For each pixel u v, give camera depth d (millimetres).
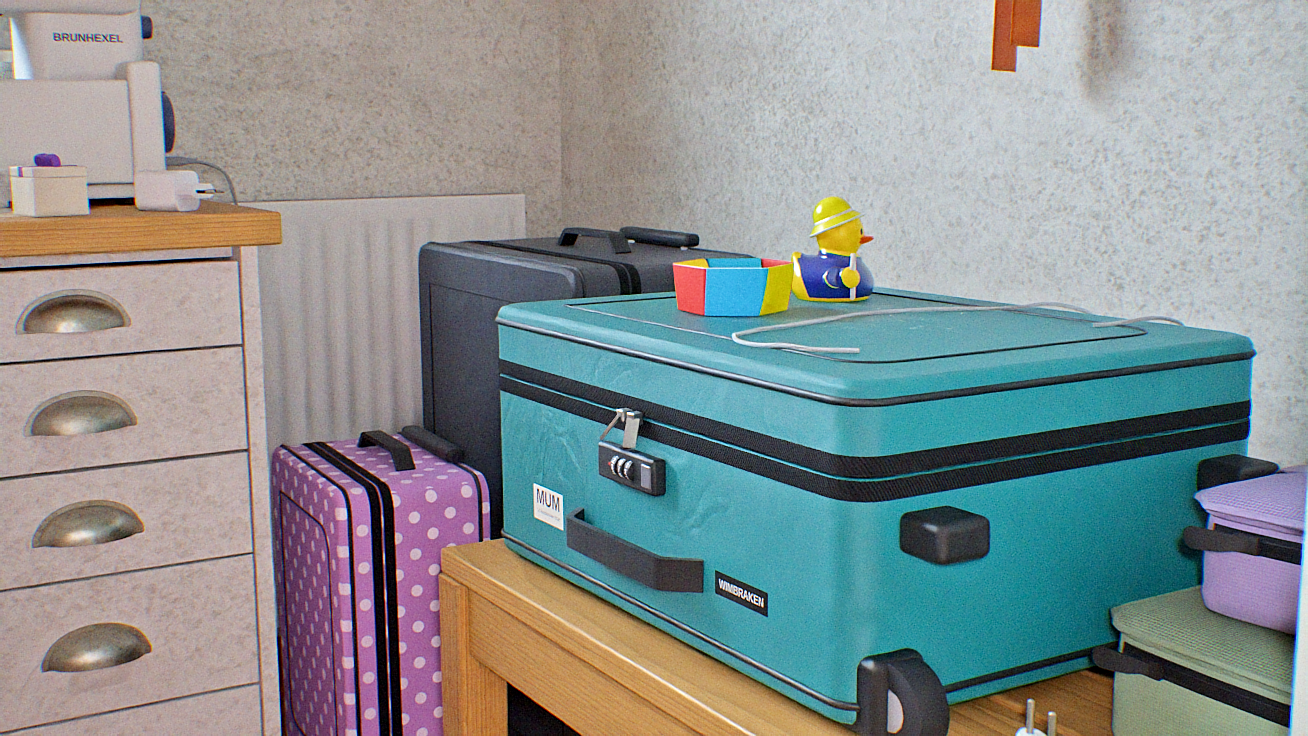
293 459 1798
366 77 2158
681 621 1028
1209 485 991
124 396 1462
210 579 1532
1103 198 1414
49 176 1391
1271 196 1258
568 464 1153
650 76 2090
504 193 2227
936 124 1601
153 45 2000
